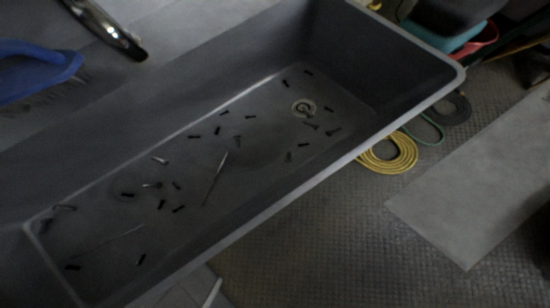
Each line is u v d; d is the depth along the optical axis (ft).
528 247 3.150
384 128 0.827
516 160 3.499
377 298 3.020
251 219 0.748
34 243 1.345
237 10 1.009
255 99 1.600
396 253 3.173
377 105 1.475
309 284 3.090
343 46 1.256
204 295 2.626
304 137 1.507
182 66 1.013
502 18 3.833
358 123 1.526
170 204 1.402
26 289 1.143
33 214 1.369
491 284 3.032
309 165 1.230
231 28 0.986
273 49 1.341
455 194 3.375
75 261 1.321
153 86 1.015
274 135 1.517
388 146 3.632
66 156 1.082
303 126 1.530
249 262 3.191
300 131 1.520
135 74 0.924
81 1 0.434
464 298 2.993
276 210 0.752
